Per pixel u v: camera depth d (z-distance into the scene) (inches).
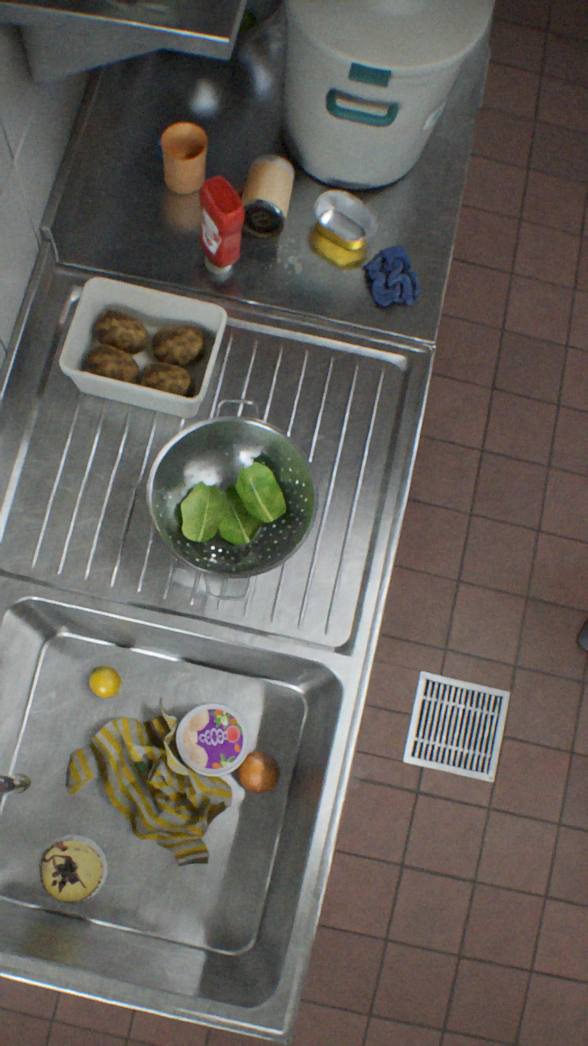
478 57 53.32
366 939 77.91
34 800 56.07
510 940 78.00
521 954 77.81
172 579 48.04
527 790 80.06
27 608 49.54
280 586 47.92
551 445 85.34
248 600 47.79
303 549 48.36
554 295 87.83
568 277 88.17
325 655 47.22
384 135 45.80
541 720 81.08
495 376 86.35
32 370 49.60
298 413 49.58
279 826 55.95
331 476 48.93
